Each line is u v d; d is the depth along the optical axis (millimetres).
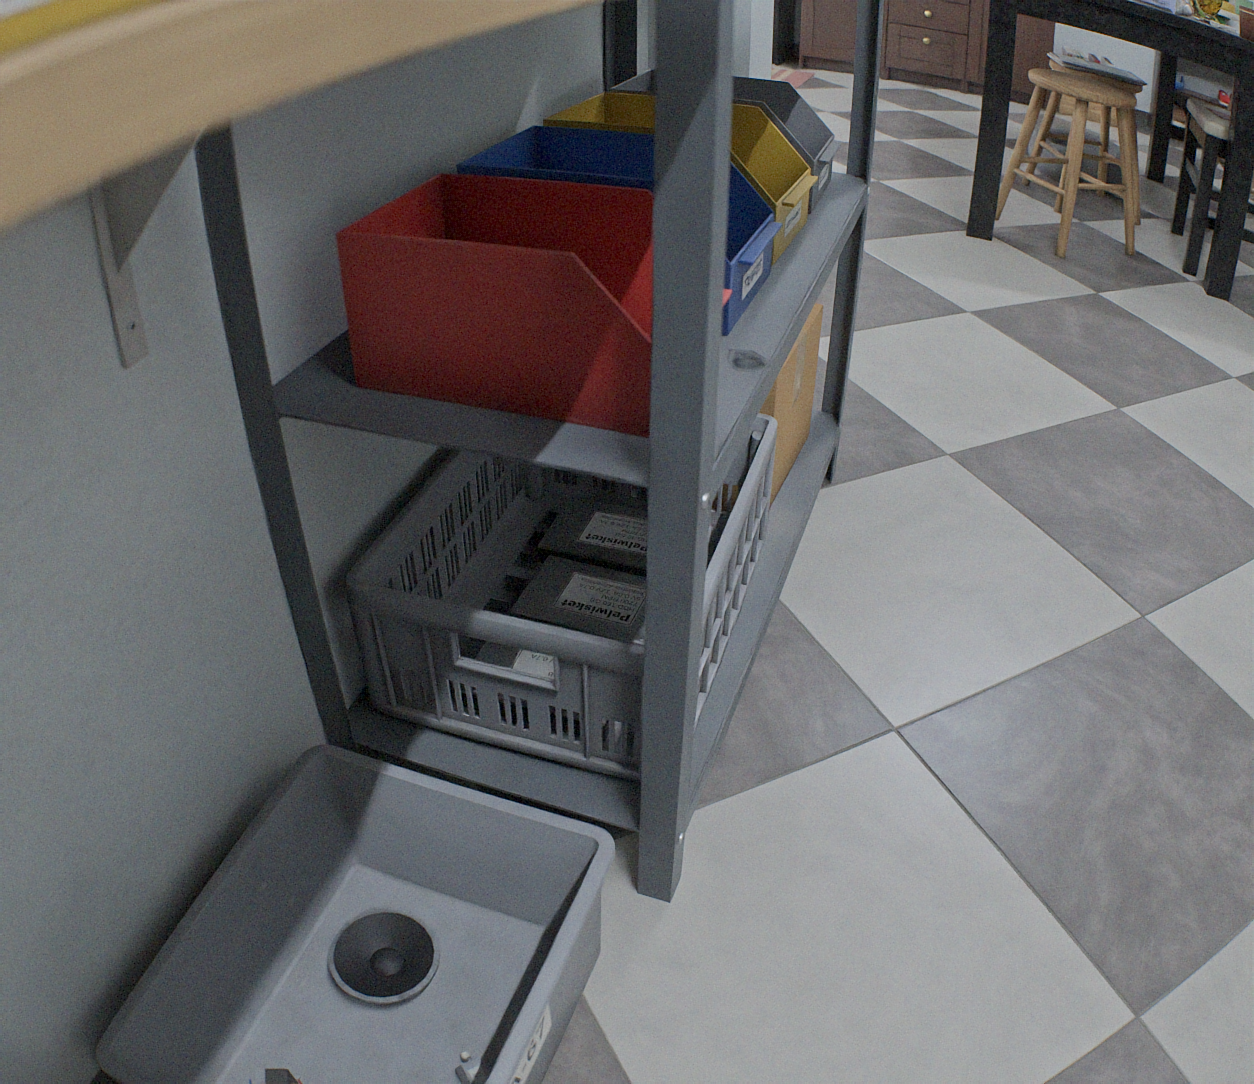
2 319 473
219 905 707
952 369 1751
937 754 1033
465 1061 757
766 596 1091
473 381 688
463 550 1065
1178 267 2327
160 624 674
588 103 991
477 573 1105
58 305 514
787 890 903
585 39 1117
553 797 873
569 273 612
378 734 930
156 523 649
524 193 747
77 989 621
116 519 609
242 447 725
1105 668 1129
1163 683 1104
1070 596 1240
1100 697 1091
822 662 1150
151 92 115
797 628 1198
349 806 857
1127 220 2304
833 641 1179
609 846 748
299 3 138
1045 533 1353
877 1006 797
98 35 102
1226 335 1977
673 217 510
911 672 1134
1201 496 1434
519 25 955
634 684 808
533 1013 632
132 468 614
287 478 736
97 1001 645
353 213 784
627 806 865
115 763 648
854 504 1405
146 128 117
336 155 738
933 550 1320
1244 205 1989
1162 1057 711
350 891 894
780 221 909
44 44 106
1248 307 2146
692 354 556
